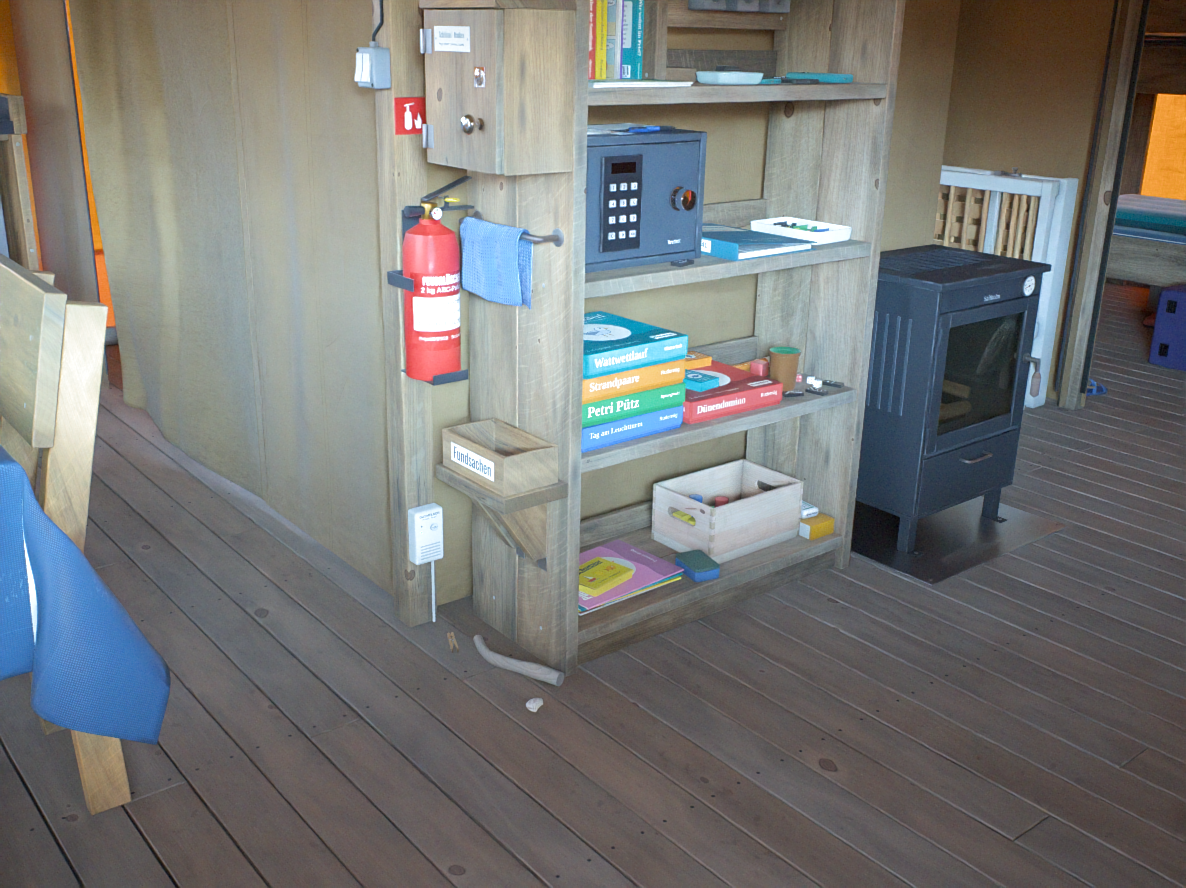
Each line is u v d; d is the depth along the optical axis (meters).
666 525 2.751
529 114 1.956
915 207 3.328
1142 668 2.447
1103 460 3.668
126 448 3.592
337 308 2.619
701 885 1.794
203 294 3.268
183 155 3.233
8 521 1.292
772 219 2.736
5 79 4.298
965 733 2.203
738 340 2.902
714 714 2.247
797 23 2.664
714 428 2.453
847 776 2.068
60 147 4.018
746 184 2.880
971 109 4.286
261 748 2.112
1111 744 2.178
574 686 2.334
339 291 2.595
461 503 2.591
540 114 1.970
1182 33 5.834
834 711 2.266
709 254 2.418
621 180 2.200
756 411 2.547
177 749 2.103
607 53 2.218
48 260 4.394
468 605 2.654
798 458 2.914
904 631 2.582
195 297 3.304
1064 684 2.379
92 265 3.992
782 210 2.804
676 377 2.380
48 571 1.289
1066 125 4.034
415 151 2.248
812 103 2.674
